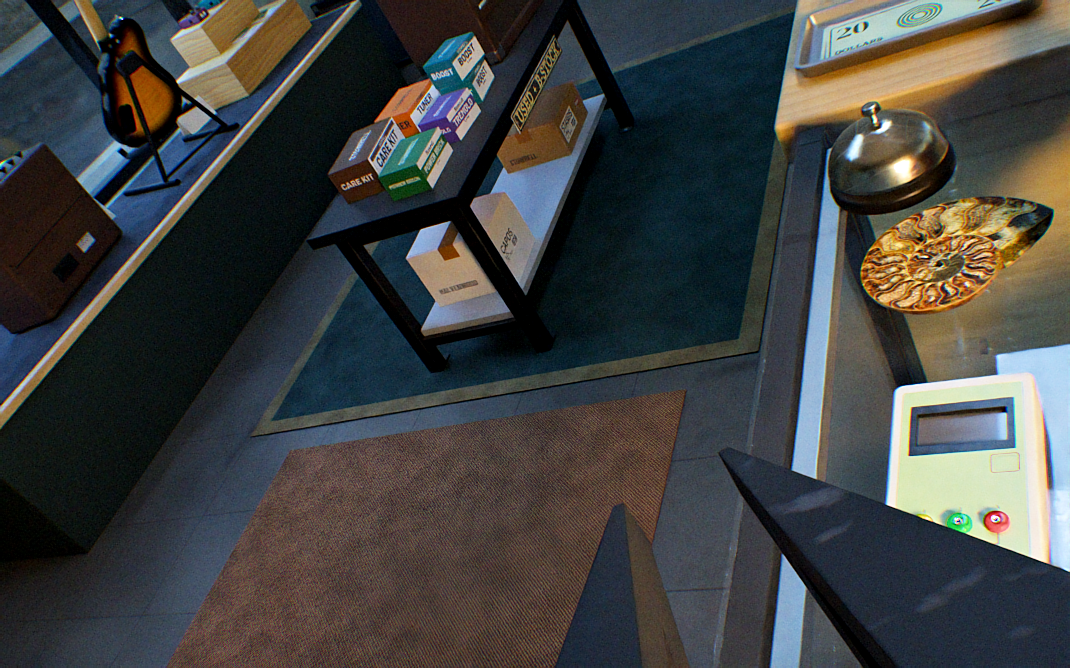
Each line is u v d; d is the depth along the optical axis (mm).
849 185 670
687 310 2311
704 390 2084
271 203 3653
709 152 2811
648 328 2330
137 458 2976
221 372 3253
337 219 2369
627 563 123
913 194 654
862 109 661
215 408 3081
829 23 908
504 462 2213
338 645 2026
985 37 775
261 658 2108
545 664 1744
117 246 3242
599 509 1965
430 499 2239
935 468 470
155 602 2453
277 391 2972
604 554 127
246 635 2188
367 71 4299
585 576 1852
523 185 2910
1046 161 782
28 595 2768
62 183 3132
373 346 2891
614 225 2757
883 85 793
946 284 570
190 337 3225
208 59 4028
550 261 2776
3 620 2731
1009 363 928
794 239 711
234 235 3468
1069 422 958
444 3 2577
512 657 1790
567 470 2095
